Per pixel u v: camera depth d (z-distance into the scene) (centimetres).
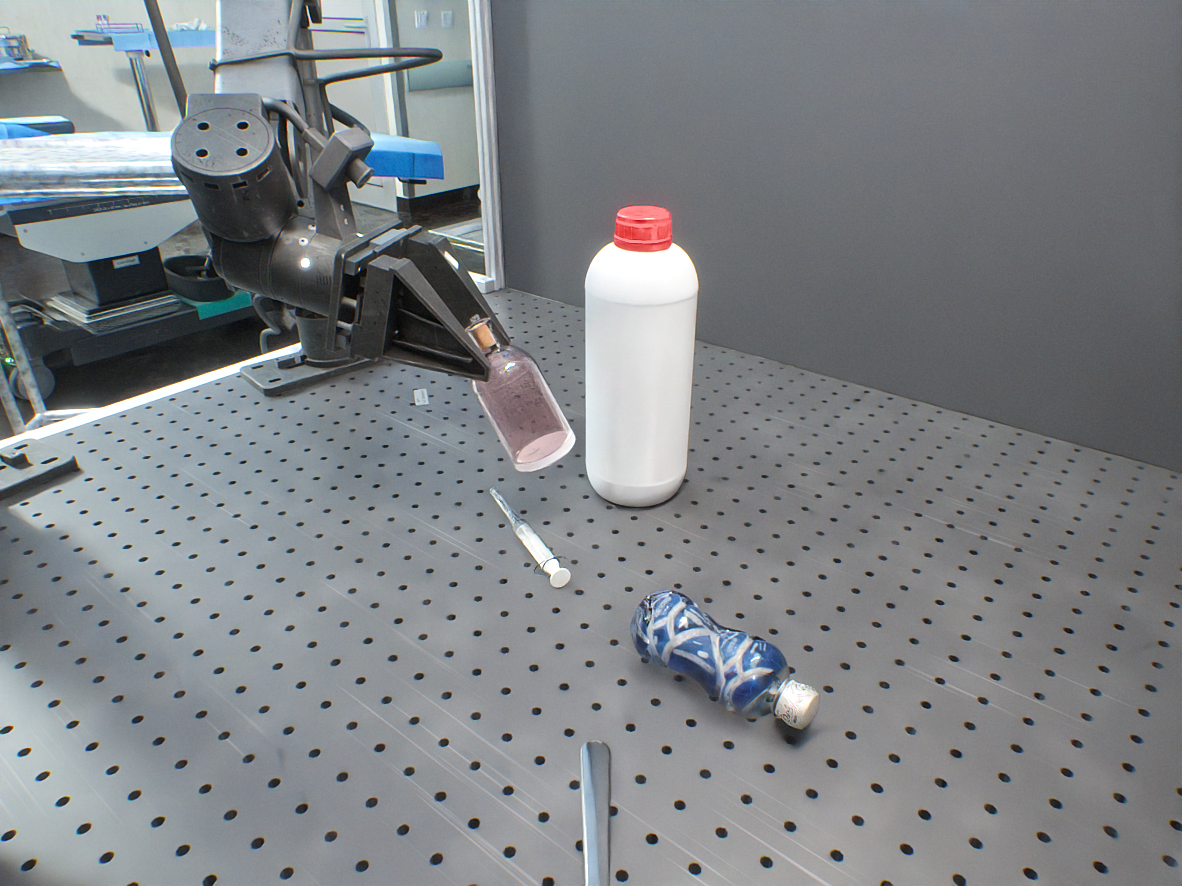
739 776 44.5
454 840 41.1
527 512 67.1
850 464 74.0
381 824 41.9
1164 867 40.0
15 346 204.2
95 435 78.6
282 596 57.7
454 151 533.6
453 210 534.1
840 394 87.0
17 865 40.0
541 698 49.3
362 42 491.9
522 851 40.6
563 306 111.5
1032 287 74.8
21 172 167.3
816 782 44.1
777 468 73.4
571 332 102.9
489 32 102.5
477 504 68.1
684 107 90.0
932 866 40.0
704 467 73.5
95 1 503.0
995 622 55.4
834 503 68.4
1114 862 40.2
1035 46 67.9
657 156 94.5
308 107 78.6
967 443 77.6
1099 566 60.9
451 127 525.9
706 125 89.1
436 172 381.6
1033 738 46.8
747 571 60.3
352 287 55.3
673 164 93.5
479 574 59.9
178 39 479.2
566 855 40.4
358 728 47.3
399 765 45.1
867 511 67.3
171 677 50.9
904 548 62.8
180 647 53.2
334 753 45.8
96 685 50.3
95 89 516.8
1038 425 79.0
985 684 50.5
